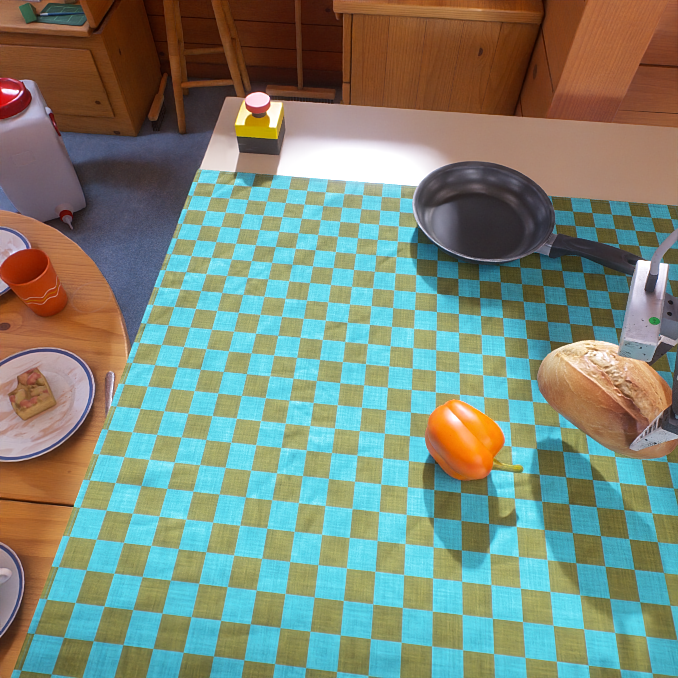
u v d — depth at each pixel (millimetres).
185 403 684
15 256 899
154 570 578
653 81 1350
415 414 677
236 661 534
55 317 944
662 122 1435
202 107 2440
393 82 1403
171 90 2508
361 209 868
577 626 551
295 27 2334
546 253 797
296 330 743
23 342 916
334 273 797
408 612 558
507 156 940
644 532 601
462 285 786
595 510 614
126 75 2192
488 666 532
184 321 751
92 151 2276
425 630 549
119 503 616
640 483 631
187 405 682
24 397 818
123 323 946
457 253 765
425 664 533
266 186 896
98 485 627
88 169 2216
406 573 578
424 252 820
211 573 577
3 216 1073
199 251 819
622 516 611
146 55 2353
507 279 793
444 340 736
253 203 874
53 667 530
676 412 458
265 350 726
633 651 540
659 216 862
